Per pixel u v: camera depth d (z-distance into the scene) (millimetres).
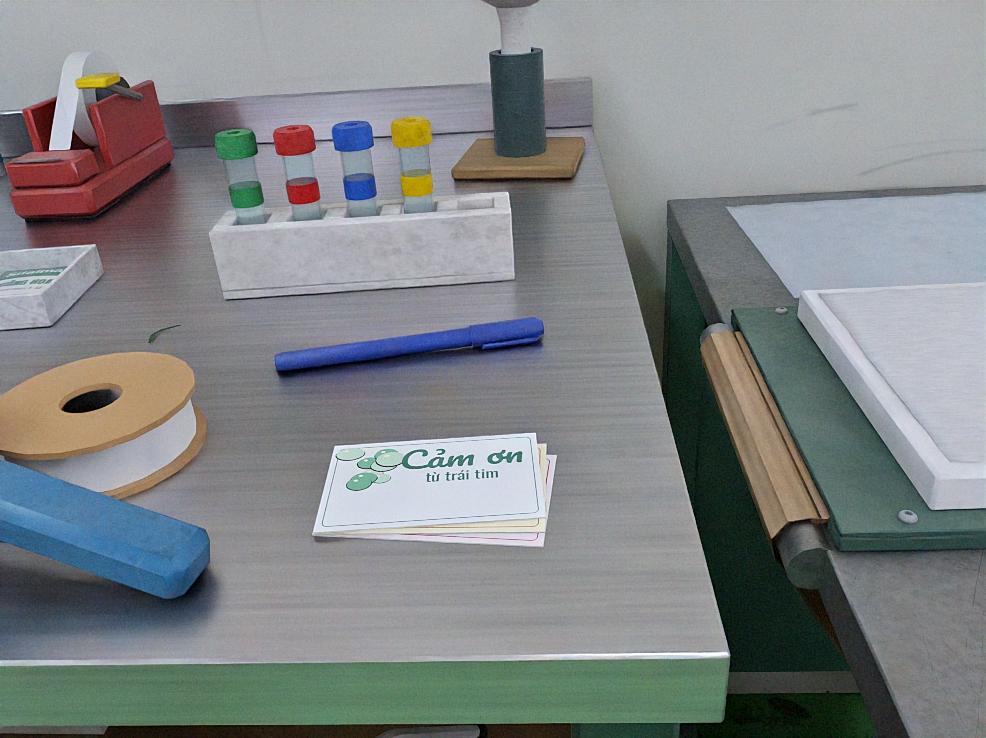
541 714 280
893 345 524
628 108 912
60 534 295
